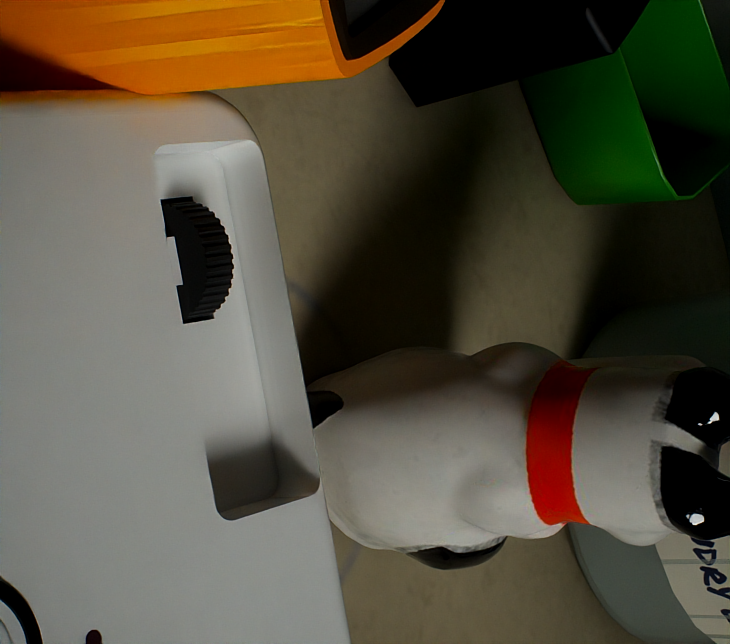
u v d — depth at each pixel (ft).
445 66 1.055
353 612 1.006
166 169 0.703
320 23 0.632
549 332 1.204
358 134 1.053
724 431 0.889
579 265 1.244
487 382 0.908
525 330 1.180
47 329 0.608
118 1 0.629
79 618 0.607
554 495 0.888
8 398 0.592
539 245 1.204
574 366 0.941
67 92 0.633
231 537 0.672
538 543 1.168
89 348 0.623
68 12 0.632
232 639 0.668
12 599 0.583
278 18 0.631
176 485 0.651
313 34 0.635
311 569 0.708
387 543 0.974
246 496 0.722
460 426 0.895
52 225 0.615
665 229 1.353
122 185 0.644
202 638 0.655
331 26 0.638
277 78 0.653
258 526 0.685
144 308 0.647
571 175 1.204
